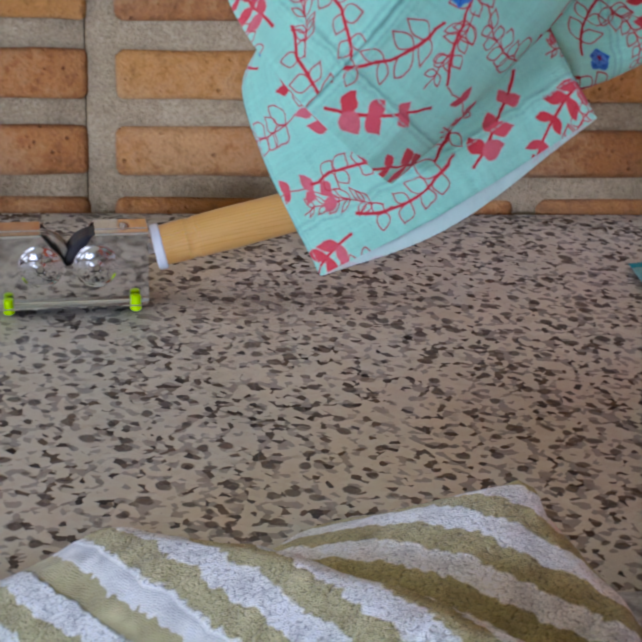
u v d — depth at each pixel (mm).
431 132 598
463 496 491
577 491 620
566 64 650
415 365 722
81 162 888
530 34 598
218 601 457
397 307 785
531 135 652
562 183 925
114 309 769
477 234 887
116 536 499
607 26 691
